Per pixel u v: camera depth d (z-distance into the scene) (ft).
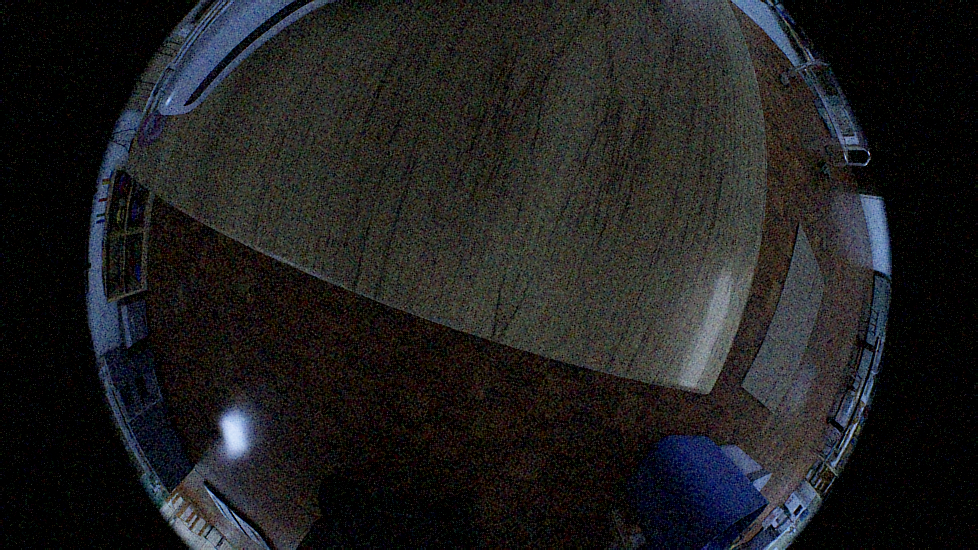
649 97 0.309
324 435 3.177
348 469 3.253
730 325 0.349
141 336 2.815
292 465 3.320
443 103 0.318
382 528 2.628
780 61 2.019
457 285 0.347
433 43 0.304
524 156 0.326
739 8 1.823
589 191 0.330
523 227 0.337
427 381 3.016
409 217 0.338
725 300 0.344
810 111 2.152
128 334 2.121
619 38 0.295
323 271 0.348
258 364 3.069
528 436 3.094
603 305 0.347
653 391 3.009
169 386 3.370
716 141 0.312
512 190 0.332
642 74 0.303
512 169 0.329
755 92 0.287
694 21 0.271
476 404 3.043
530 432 3.086
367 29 0.298
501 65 0.309
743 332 2.904
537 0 0.288
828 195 2.476
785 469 3.595
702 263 0.338
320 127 0.322
